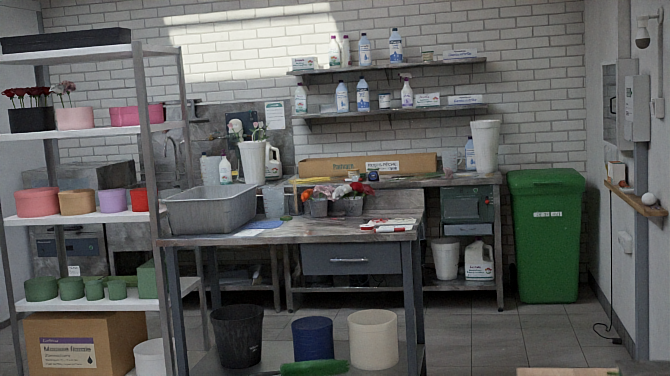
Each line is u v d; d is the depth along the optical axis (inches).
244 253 222.12
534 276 185.30
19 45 133.50
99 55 134.17
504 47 198.52
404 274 121.52
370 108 207.97
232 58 213.41
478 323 176.15
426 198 209.05
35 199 137.65
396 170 198.53
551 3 194.61
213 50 214.18
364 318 134.26
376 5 203.25
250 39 211.64
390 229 120.47
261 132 214.88
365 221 131.77
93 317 139.87
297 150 213.99
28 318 142.16
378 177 187.09
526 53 197.68
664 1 113.98
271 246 192.46
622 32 138.95
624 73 133.75
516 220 183.12
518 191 180.44
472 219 181.19
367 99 200.70
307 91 210.71
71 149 227.71
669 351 119.56
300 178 203.59
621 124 135.21
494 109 201.53
